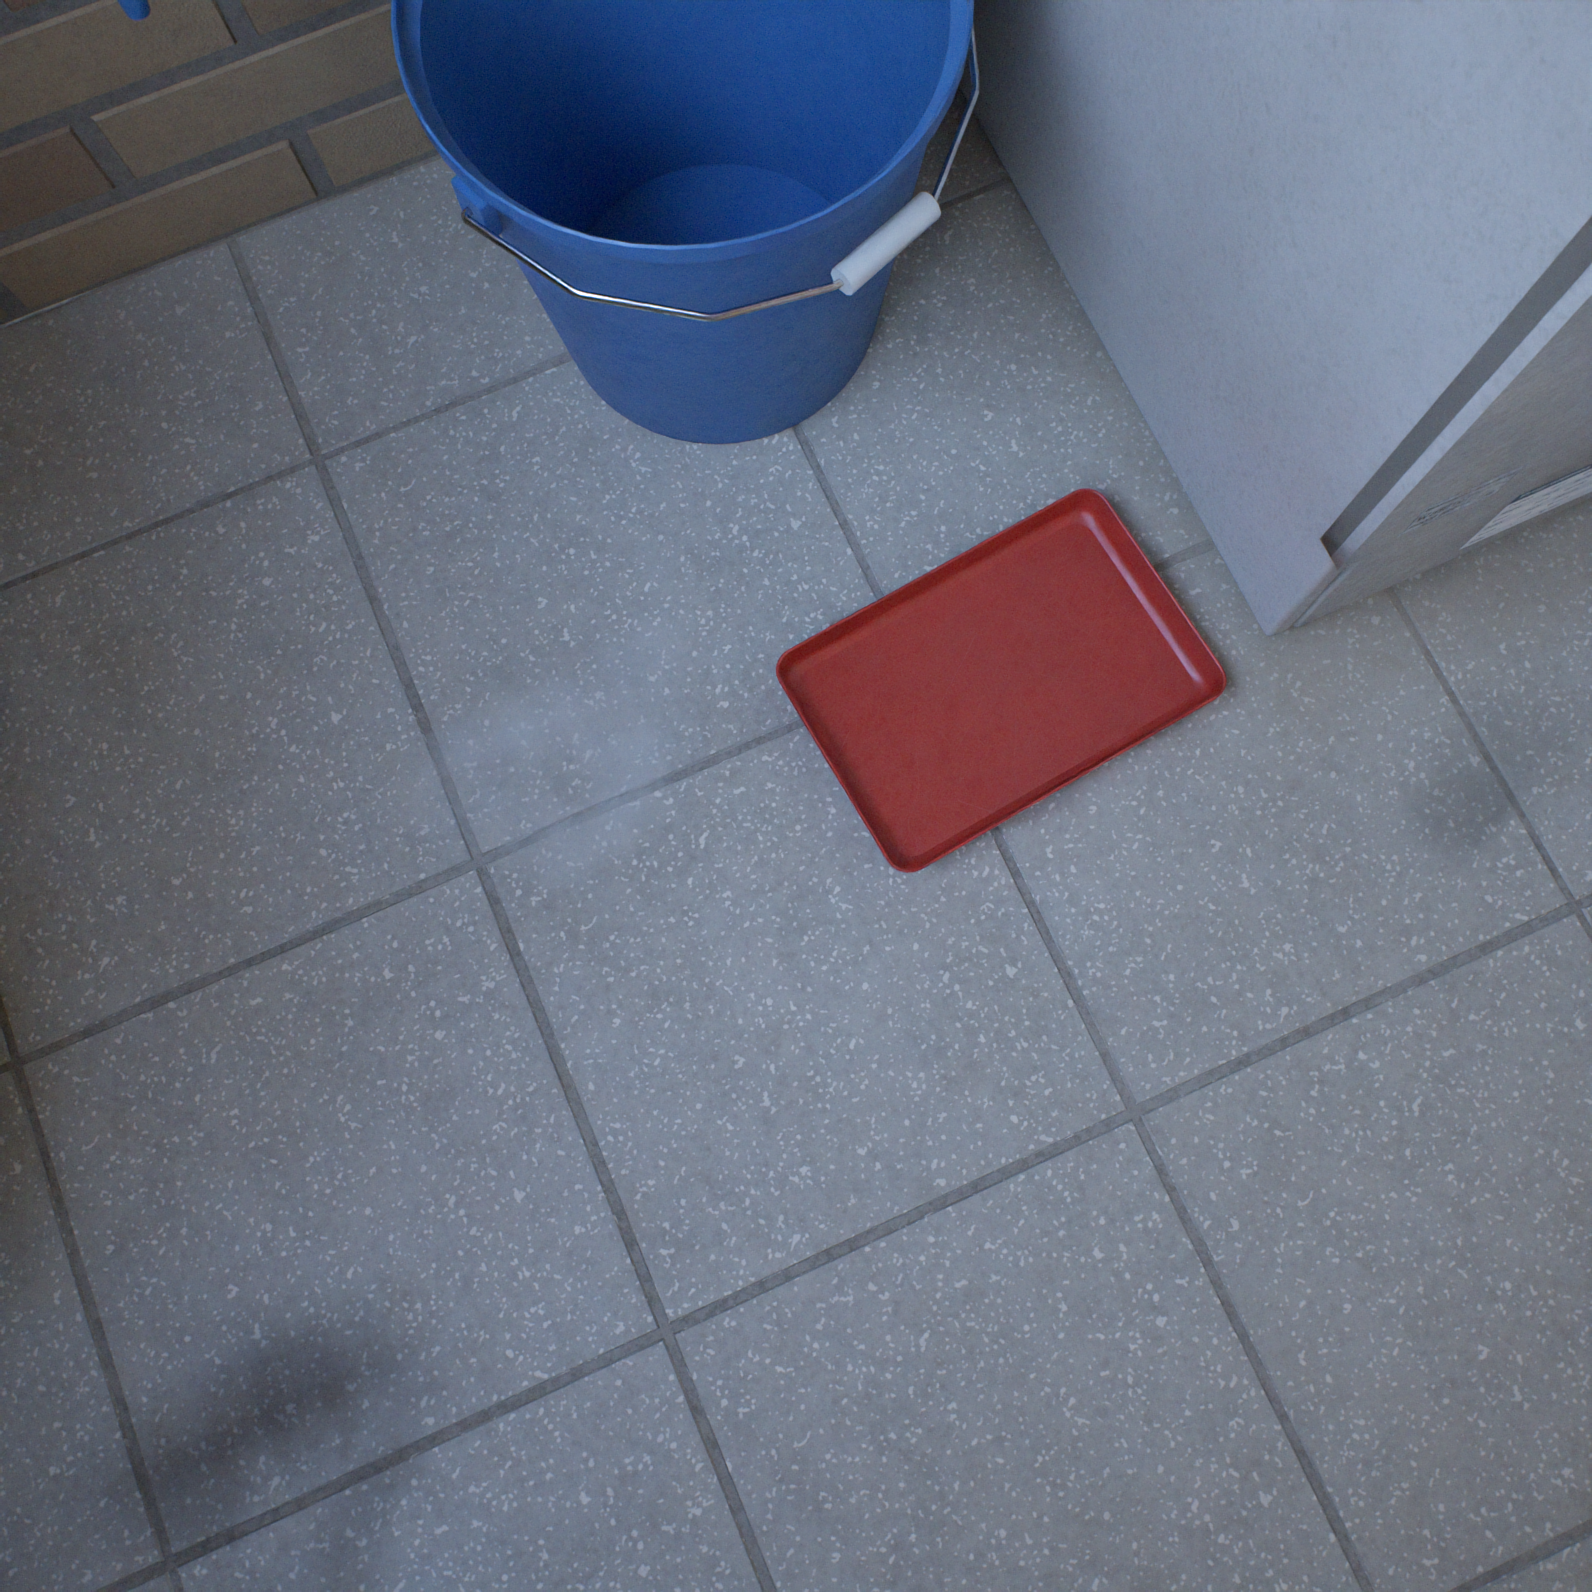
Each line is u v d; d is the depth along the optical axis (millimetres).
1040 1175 797
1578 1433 761
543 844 847
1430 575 878
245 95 848
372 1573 755
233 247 949
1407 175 557
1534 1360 770
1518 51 479
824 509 895
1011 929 830
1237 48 629
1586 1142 796
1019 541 880
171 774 861
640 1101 811
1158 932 828
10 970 835
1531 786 845
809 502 896
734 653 873
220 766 862
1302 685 862
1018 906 833
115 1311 789
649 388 830
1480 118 508
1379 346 621
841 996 823
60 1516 764
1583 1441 760
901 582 882
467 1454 768
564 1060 818
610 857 845
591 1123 808
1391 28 532
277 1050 821
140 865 848
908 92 785
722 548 890
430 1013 825
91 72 791
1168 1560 750
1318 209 622
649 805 852
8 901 845
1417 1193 792
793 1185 798
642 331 750
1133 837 842
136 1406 777
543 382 919
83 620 886
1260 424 749
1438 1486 756
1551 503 824
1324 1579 747
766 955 829
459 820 854
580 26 819
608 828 849
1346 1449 761
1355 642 868
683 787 854
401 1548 758
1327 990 819
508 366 922
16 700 874
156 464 910
